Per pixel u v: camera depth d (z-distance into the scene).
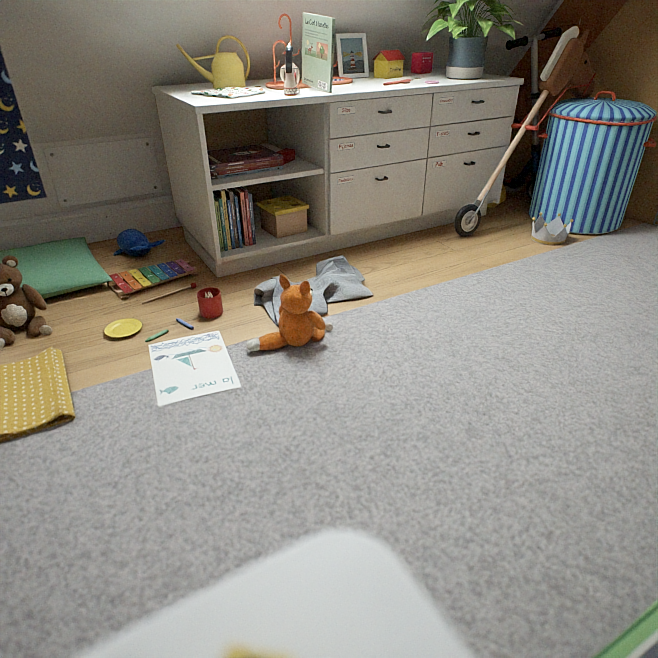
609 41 2.260
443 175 2.106
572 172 2.103
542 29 2.554
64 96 1.823
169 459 1.108
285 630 0.338
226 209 1.777
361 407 1.252
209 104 1.510
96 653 0.326
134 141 2.120
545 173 2.213
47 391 1.276
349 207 1.945
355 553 0.386
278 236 1.942
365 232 2.116
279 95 1.666
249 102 1.564
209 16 1.771
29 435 1.174
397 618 0.344
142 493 1.030
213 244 1.750
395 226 2.183
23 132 1.212
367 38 2.162
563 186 2.149
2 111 1.175
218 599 0.356
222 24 1.820
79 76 1.776
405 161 1.987
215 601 0.355
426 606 0.351
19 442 1.154
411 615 0.346
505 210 2.489
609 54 2.275
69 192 2.087
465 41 1.952
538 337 1.517
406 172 2.004
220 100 1.577
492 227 2.293
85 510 0.995
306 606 0.351
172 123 1.793
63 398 1.250
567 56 2.011
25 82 1.715
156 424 1.203
